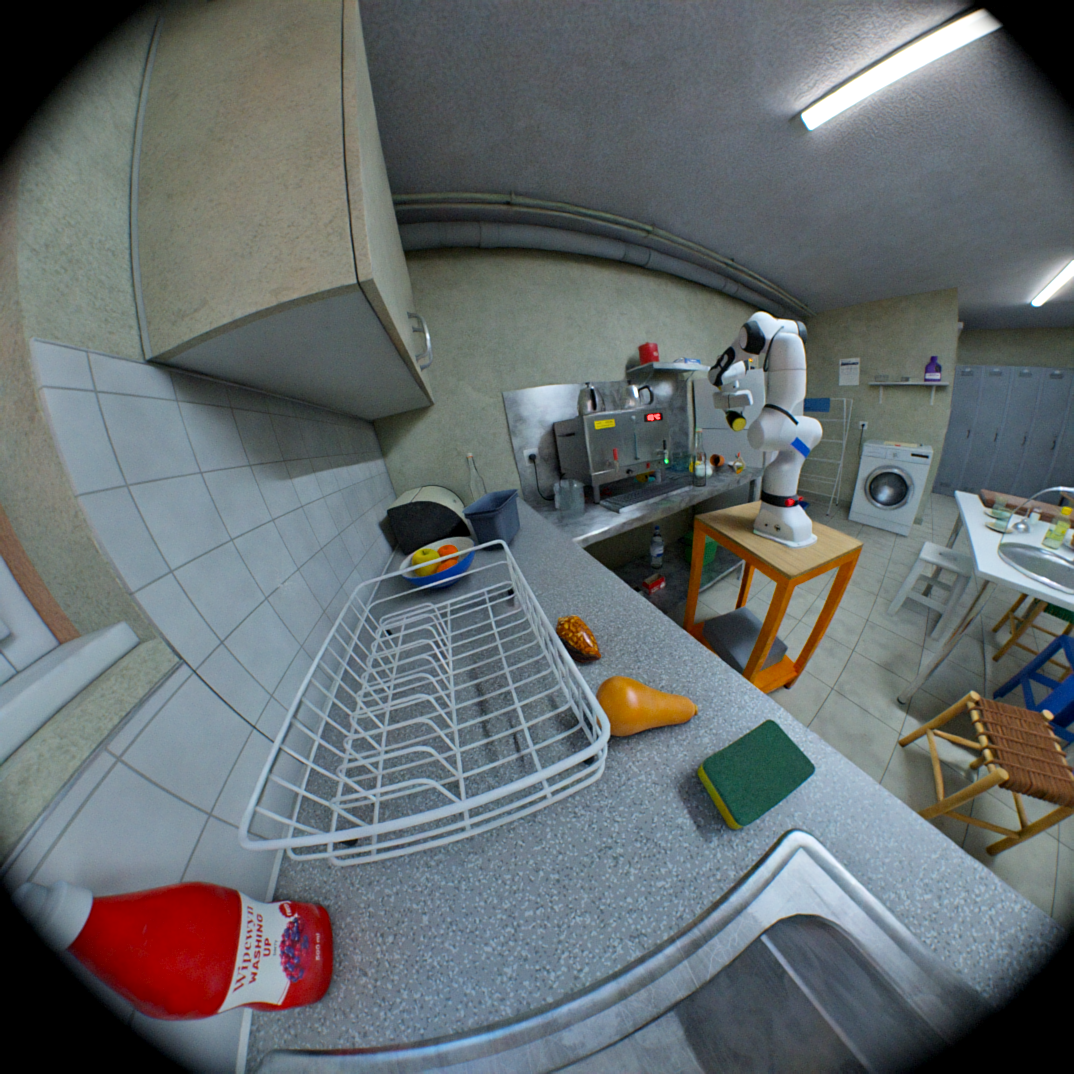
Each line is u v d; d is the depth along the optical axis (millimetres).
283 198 107
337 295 186
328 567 431
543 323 1113
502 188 604
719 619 1044
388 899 87
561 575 563
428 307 893
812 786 121
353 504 627
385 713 277
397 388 625
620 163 521
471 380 1079
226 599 183
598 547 1664
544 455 1326
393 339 342
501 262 932
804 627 1055
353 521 603
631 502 1013
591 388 970
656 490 1119
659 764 190
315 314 199
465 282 911
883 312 1148
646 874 106
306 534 384
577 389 1284
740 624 980
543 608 467
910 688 480
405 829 146
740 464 1318
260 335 179
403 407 896
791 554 574
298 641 282
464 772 206
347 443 660
